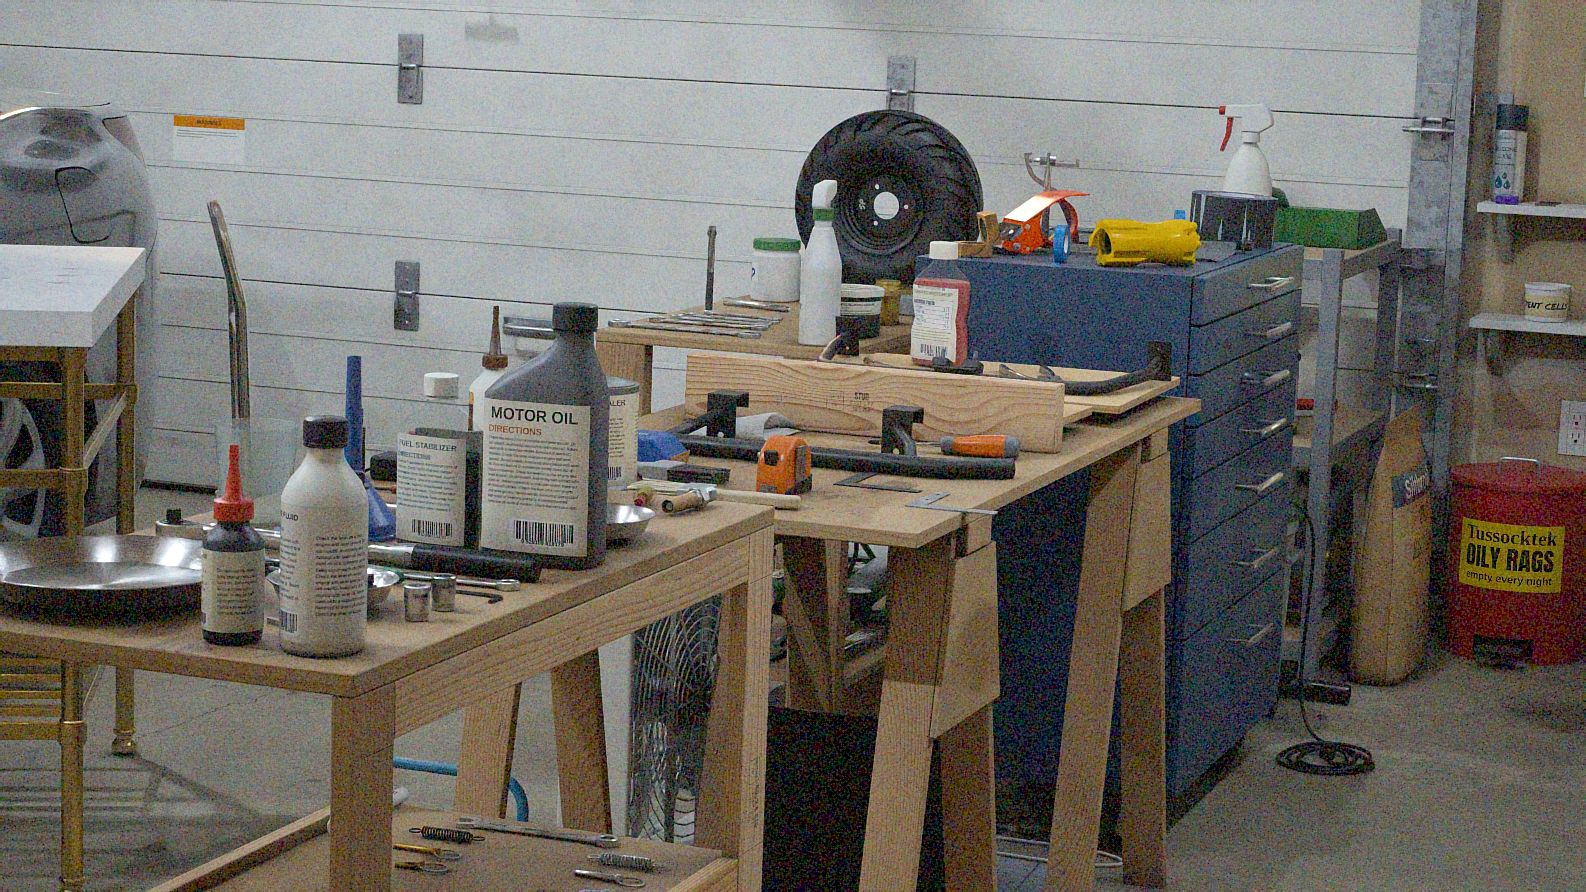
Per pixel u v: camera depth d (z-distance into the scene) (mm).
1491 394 6747
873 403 4201
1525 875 4954
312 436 2348
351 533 2351
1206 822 5193
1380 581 6186
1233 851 5029
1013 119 6998
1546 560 6436
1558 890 4878
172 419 7885
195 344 7835
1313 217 6291
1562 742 5827
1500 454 6757
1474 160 6696
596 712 4088
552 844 3143
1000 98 7002
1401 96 6683
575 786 4142
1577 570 6476
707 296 5544
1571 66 6599
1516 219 6680
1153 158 6895
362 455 3009
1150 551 4512
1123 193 6930
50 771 5249
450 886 2992
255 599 2391
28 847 4812
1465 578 6510
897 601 3695
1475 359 6750
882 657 5413
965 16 7007
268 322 7752
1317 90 6746
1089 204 6961
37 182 6063
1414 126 6641
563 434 2706
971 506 3706
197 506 7713
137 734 5510
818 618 4859
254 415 7798
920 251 5826
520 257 7482
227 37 7688
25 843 4832
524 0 7389
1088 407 4343
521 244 7474
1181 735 4901
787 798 4100
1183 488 4835
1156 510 4524
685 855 3122
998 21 6981
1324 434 6075
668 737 4642
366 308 7649
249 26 7662
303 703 5776
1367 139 6721
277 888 2966
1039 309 4879
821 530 3561
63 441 4414
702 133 7271
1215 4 6801
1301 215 6299
